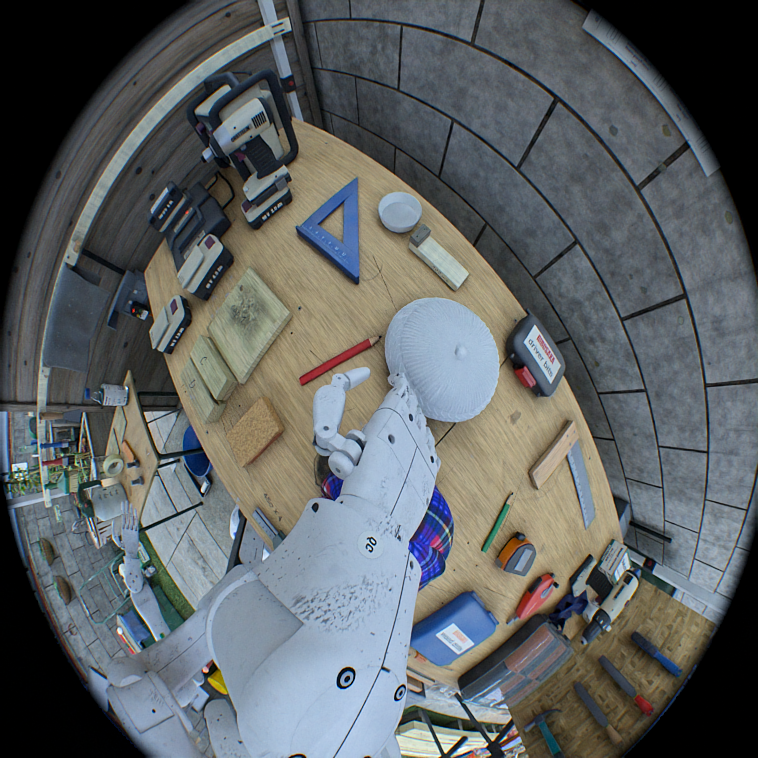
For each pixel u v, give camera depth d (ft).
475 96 0.854
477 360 0.873
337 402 0.528
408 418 0.566
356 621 0.192
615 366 1.434
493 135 1.067
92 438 2.548
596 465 1.233
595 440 2.246
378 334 1.247
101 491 1.153
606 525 1.216
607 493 1.226
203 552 3.901
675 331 0.605
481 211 1.848
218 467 1.213
